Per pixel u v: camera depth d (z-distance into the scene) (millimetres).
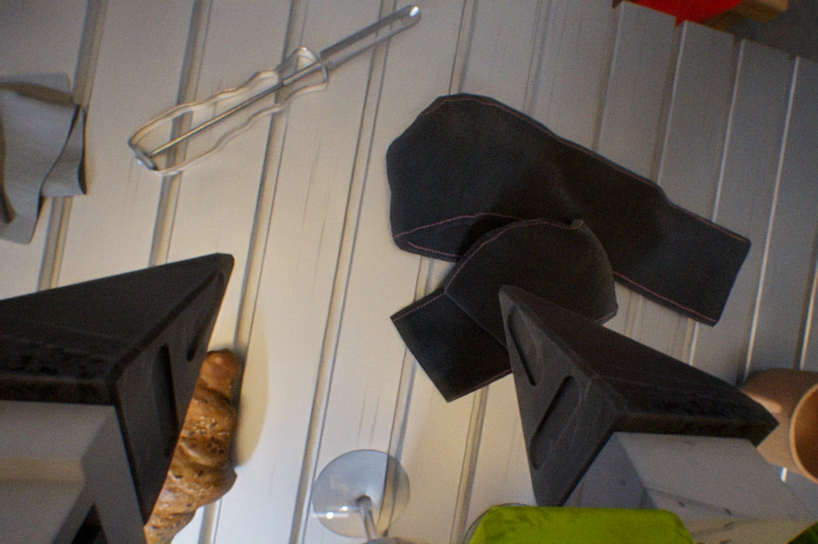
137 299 76
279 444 336
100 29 314
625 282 385
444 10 354
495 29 363
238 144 324
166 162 315
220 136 322
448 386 348
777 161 430
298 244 335
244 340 340
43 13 297
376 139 345
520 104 369
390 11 357
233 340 328
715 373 417
